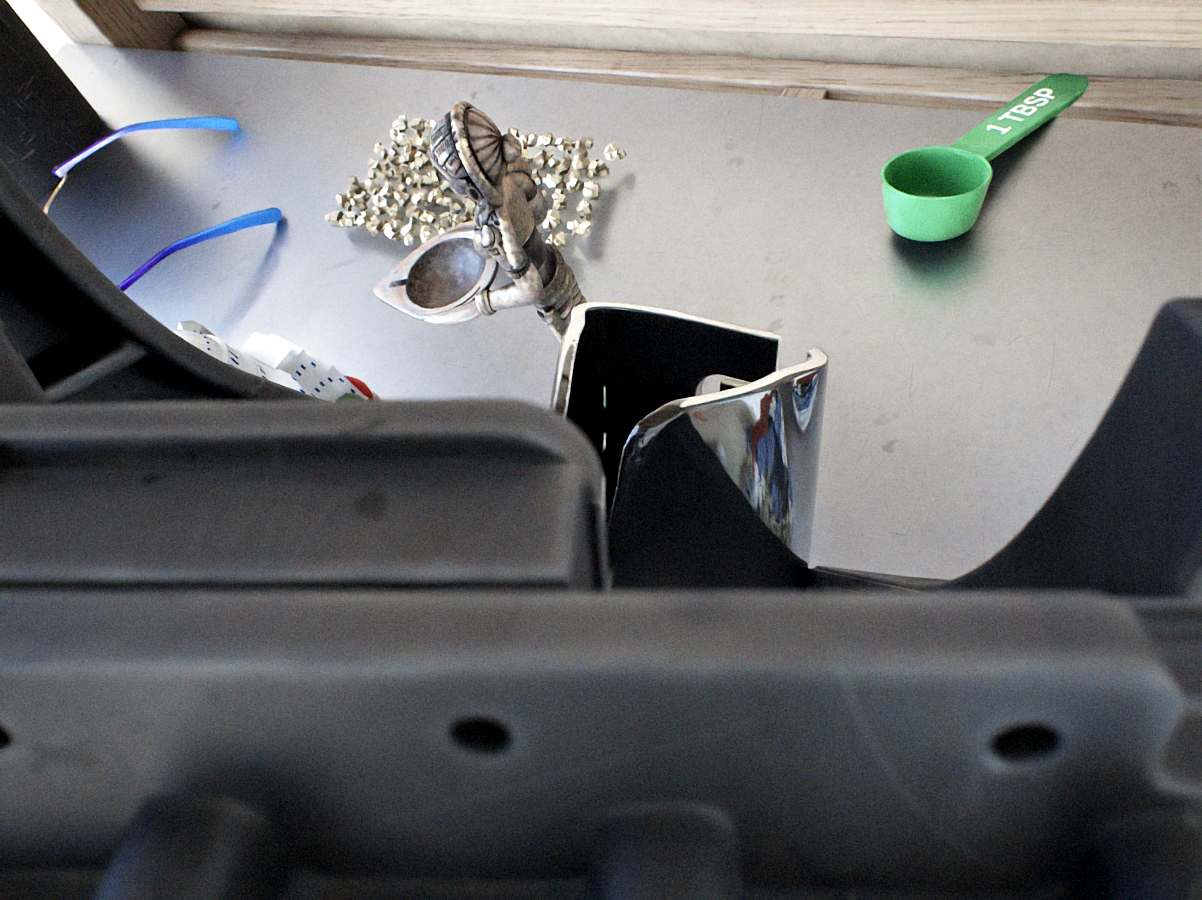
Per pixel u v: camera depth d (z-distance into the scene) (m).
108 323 0.106
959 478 0.281
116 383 0.119
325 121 0.509
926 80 0.405
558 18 0.469
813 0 0.386
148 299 0.482
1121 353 0.283
